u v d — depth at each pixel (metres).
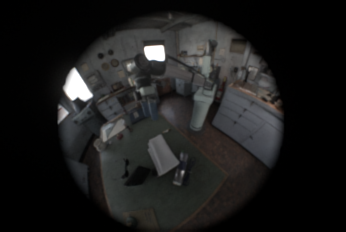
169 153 0.386
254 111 0.704
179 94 2.855
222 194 0.701
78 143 1.176
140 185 0.330
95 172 1.014
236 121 1.030
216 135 1.410
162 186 0.325
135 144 0.526
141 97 0.246
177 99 2.602
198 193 0.281
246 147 1.017
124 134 0.607
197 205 0.241
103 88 1.462
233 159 1.017
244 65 0.930
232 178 0.817
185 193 0.291
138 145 0.518
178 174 0.323
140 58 0.182
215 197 0.697
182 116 1.928
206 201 0.247
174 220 0.200
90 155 1.289
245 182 0.708
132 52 1.376
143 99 0.238
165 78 2.364
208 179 0.322
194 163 0.390
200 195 0.273
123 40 1.057
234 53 0.975
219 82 1.698
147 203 0.263
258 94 0.673
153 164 0.415
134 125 0.675
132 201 0.266
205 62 0.762
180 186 0.318
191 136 1.473
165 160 0.366
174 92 3.075
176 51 2.020
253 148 0.890
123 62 1.315
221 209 0.558
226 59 1.195
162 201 0.271
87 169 1.009
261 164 0.789
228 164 0.982
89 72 1.025
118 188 0.310
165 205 0.256
